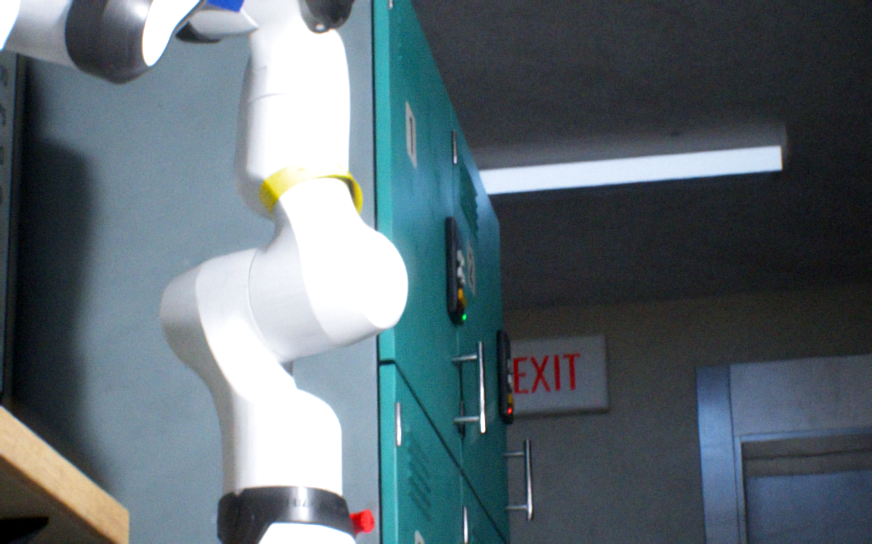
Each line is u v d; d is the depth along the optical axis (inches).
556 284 241.59
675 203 220.51
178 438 103.64
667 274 239.52
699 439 240.92
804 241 231.22
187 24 88.14
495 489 134.74
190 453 103.31
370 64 108.34
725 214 223.59
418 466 107.63
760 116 201.29
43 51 73.25
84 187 108.64
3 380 103.29
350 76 108.29
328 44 88.55
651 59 189.71
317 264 82.71
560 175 205.68
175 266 106.50
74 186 108.75
